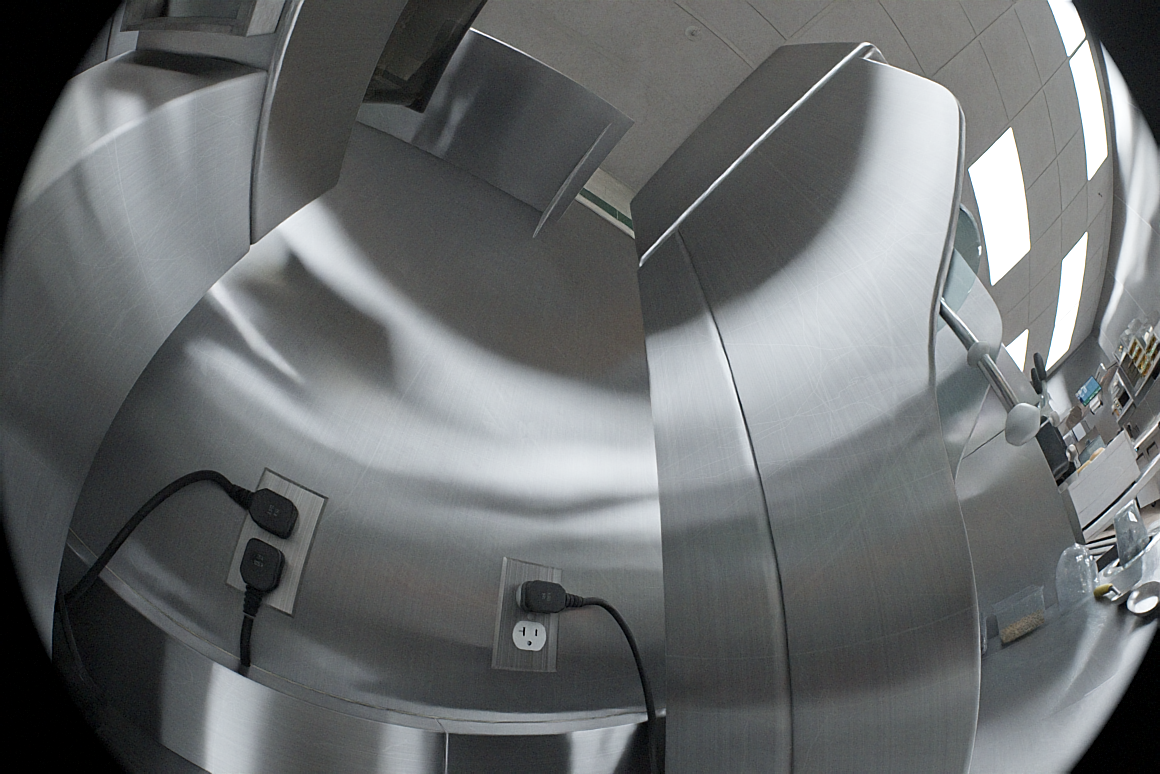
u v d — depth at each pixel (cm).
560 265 66.2
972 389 17.0
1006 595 25.1
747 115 22.8
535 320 52.4
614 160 133.6
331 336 30.3
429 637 21.9
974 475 42.9
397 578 23.3
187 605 9.5
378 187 46.3
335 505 23.2
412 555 25.3
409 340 36.7
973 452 44.8
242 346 22.6
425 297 41.4
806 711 5.7
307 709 10.4
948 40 44.1
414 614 22.4
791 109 17.7
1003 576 27.7
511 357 45.4
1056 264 101.9
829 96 14.2
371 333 33.9
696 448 14.9
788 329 12.9
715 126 27.6
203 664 6.8
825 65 15.1
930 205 7.9
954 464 16.8
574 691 25.5
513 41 90.9
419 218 48.6
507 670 23.7
